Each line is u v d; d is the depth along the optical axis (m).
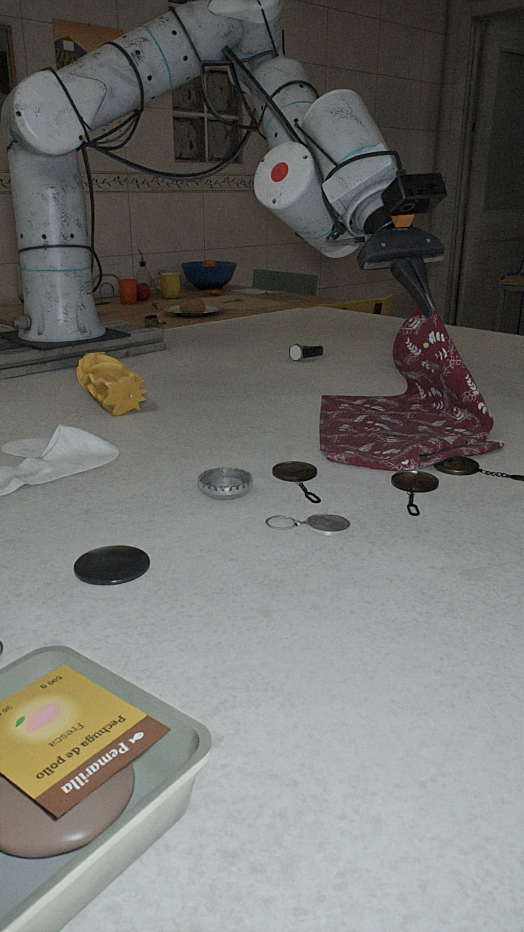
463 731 0.427
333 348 1.446
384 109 3.919
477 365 1.306
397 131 4.037
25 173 1.216
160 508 0.725
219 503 0.736
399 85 3.950
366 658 0.493
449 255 4.415
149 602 0.561
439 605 0.556
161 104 3.005
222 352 1.413
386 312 2.486
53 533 0.673
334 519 0.690
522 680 0.471
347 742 0.419
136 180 3.019
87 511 0.719
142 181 3.039
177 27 1.163
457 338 1.540
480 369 1.277
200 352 1.414
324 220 1.094
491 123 4.255
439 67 4.136
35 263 1.253
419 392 1.064
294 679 0.472
